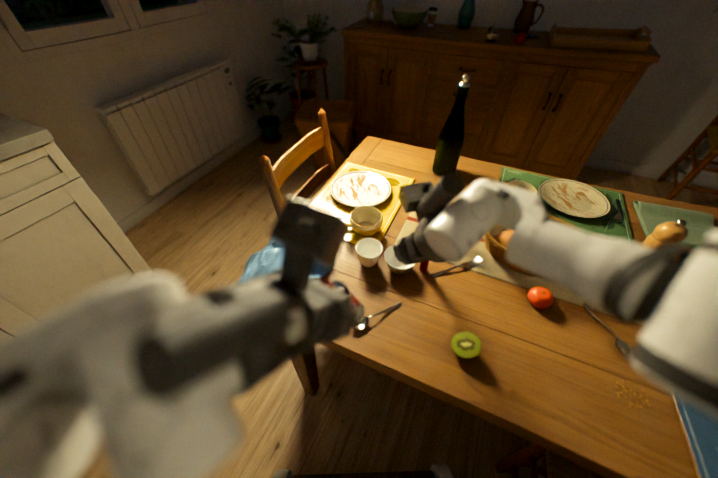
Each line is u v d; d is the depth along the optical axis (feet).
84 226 4.067
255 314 0.632
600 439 1.747
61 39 4.815
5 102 4.480
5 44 4.340
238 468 3.629
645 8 6.141
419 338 2.186
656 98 6.875
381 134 8.590
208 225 6.675
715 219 3.044
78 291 4.240
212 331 0.527
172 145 6.608
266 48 8.788
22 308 3.741
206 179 7.922
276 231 0.980
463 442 3.803
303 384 3.988
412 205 1.905
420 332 2.219
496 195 1.380
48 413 0.652
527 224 1.178
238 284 0.842
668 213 3.059
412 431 3.891
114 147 5.890
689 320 0.770
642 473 1.647
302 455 3.716
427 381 1.973
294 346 0.868
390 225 3.026
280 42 9.243
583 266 1.012
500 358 2.076
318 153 7.581
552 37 6.037
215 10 6.992
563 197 3.265
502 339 2.173
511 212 1.378
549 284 2.504
